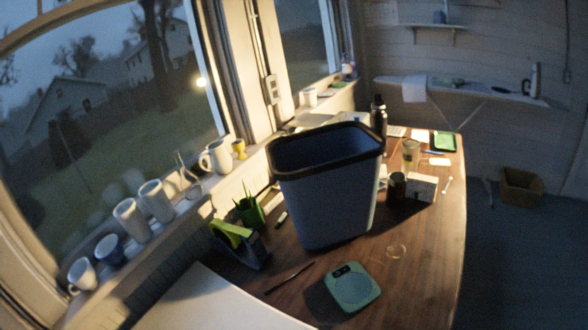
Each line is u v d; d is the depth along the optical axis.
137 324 0.430
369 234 0.657
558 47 0.799
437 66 1.545
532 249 0.992
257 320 0.460
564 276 0.683
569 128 1.003
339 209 0.566
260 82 0.838
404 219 0.677
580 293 0.494
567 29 0.646
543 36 0.855
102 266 0.425
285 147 0.638
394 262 0.556
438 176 0.814
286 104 1.001
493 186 1.618
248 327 0.444
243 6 0.678
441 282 0.466
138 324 0.431
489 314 0.804
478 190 1.633
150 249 0.500
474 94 1.157
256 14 0.736
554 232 0.989
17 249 0.192
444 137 1.049
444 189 0.738
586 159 0.898
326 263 0.599
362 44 1.755
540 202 1.274
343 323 0.442
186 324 0.449
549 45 0.853
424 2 1.312
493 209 1.416
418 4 1.347
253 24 0.744
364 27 1.685
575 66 0.745
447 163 0.870
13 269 0.159
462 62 1.409
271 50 0.853
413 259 0.548
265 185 0.996
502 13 0.997
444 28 1.346
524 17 0.891
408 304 0.445
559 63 0.856
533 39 0.932
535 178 1.323
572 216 0.985
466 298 0.948
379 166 0.534
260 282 0.573
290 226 0.742
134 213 0.464
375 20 1.596
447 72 1.524
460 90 1.203
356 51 1.629
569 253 0.778
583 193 0.992
